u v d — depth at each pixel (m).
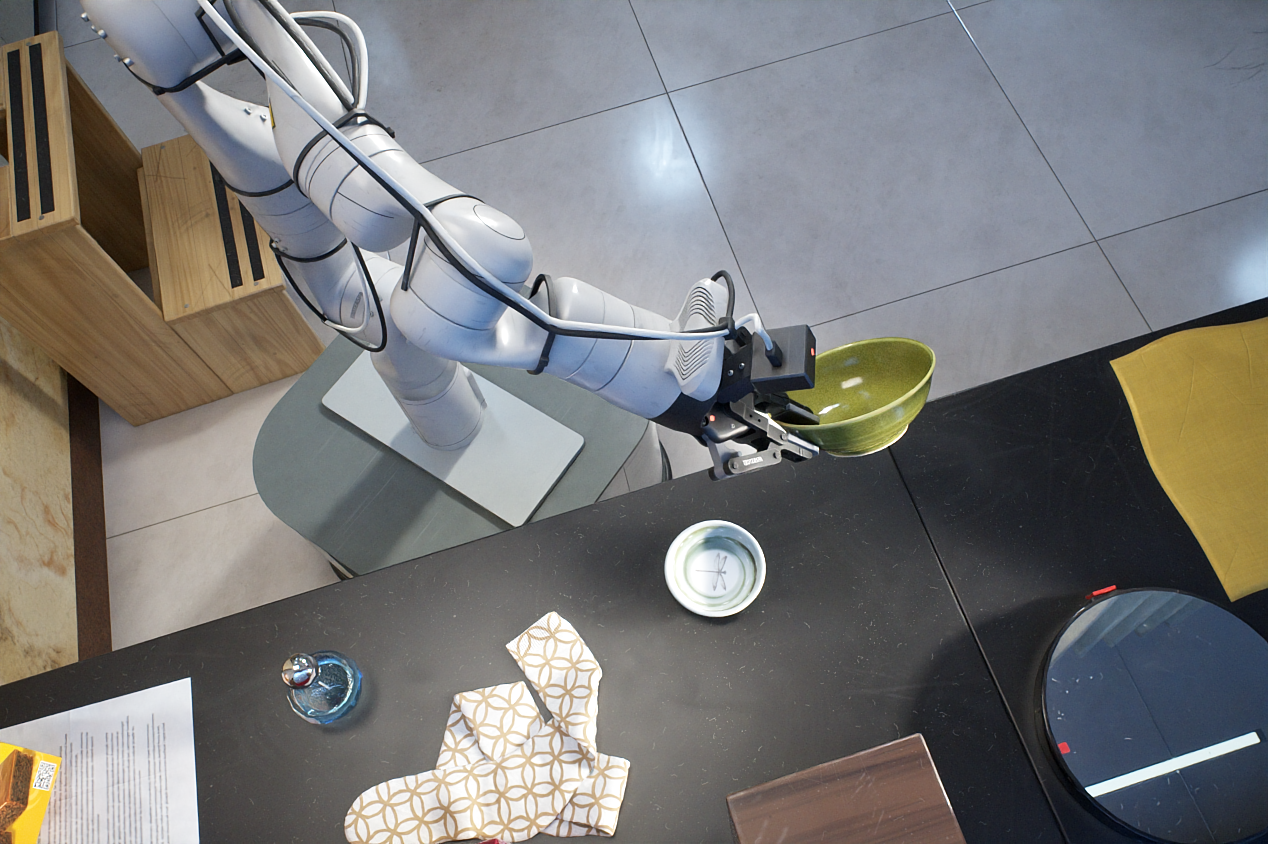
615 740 0.941
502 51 2.106
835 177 1.894
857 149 1.918
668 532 1.025
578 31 2.113
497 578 1.019
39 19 2.268
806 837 0.669
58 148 1.401
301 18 0.747
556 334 0.682
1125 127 1.889
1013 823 0.882
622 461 1.346
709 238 1.857
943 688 0.937
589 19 2.126
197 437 1.764
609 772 0.919
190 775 0.959
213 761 0.963
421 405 1.247
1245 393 1.038
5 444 1.486
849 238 1.832
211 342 1.657
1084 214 1.812
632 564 1.014
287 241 0.948
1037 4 2.040
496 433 1.369
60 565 1.533
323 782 0.946
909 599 0.975
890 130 1.931
